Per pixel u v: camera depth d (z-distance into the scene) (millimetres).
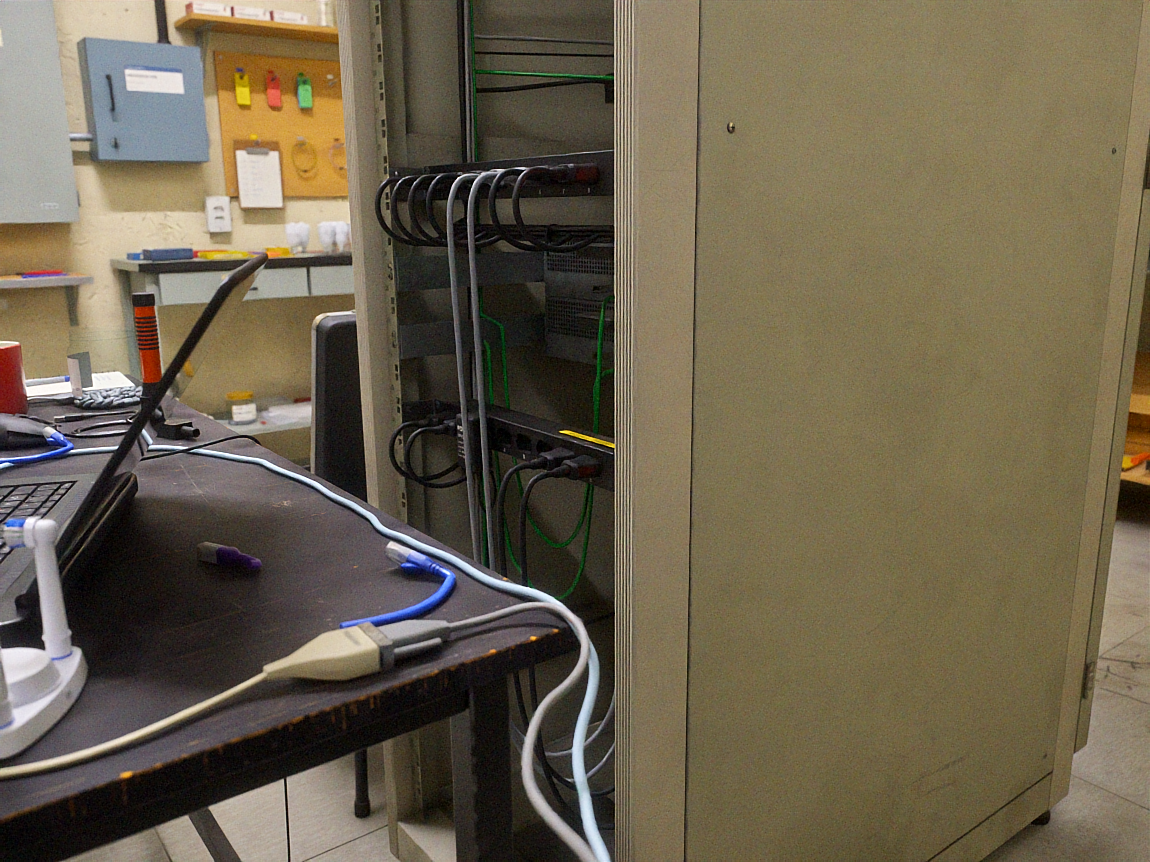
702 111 811
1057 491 1343
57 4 2905
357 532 755
